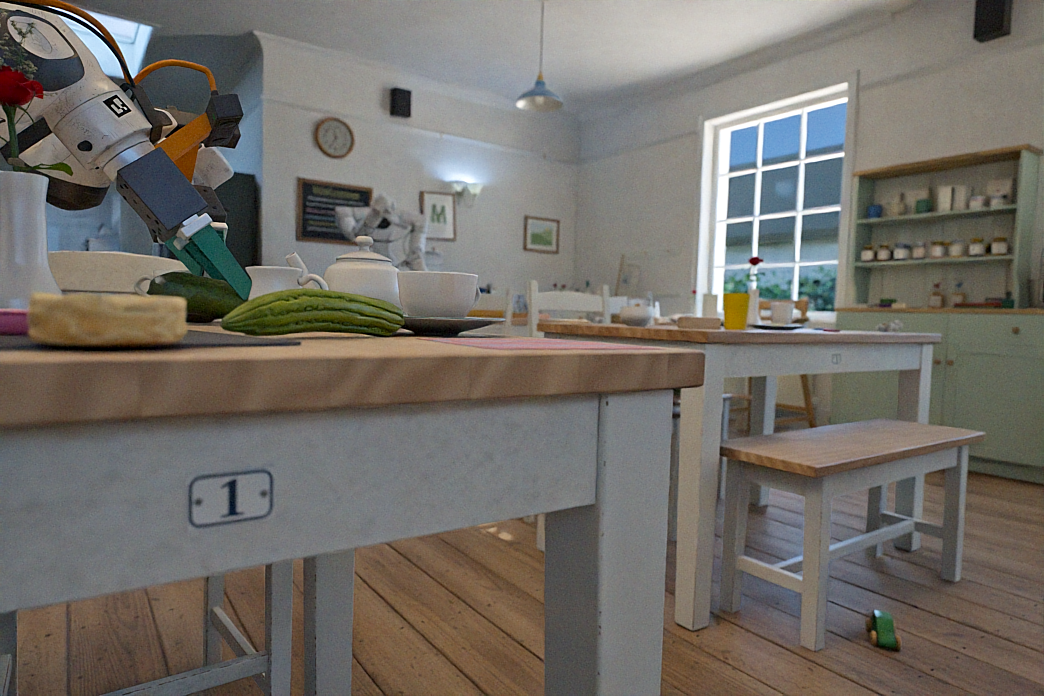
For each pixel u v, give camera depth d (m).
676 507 2.286
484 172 6.121
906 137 4.124
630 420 0.503
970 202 3.691
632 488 0.509
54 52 0.645
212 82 0.786
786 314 2.472
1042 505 2.902
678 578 1.654
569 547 0.526
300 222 5.168
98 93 0.708
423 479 0.412
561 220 6.676
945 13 3.937
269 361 0.331
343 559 1.108
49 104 0.659
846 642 1.598
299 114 5.130
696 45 4.842
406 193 5.686
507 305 3.127
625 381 0.474
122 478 0.318
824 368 1.884
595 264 6.543
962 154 3.664
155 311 0.325
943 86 3.949
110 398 0.293
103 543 0.315
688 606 1.628
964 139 3.859
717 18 4.399
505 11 4.391
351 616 1.125
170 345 0.359
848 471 1.612
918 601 1.849
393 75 5.521
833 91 4.585
